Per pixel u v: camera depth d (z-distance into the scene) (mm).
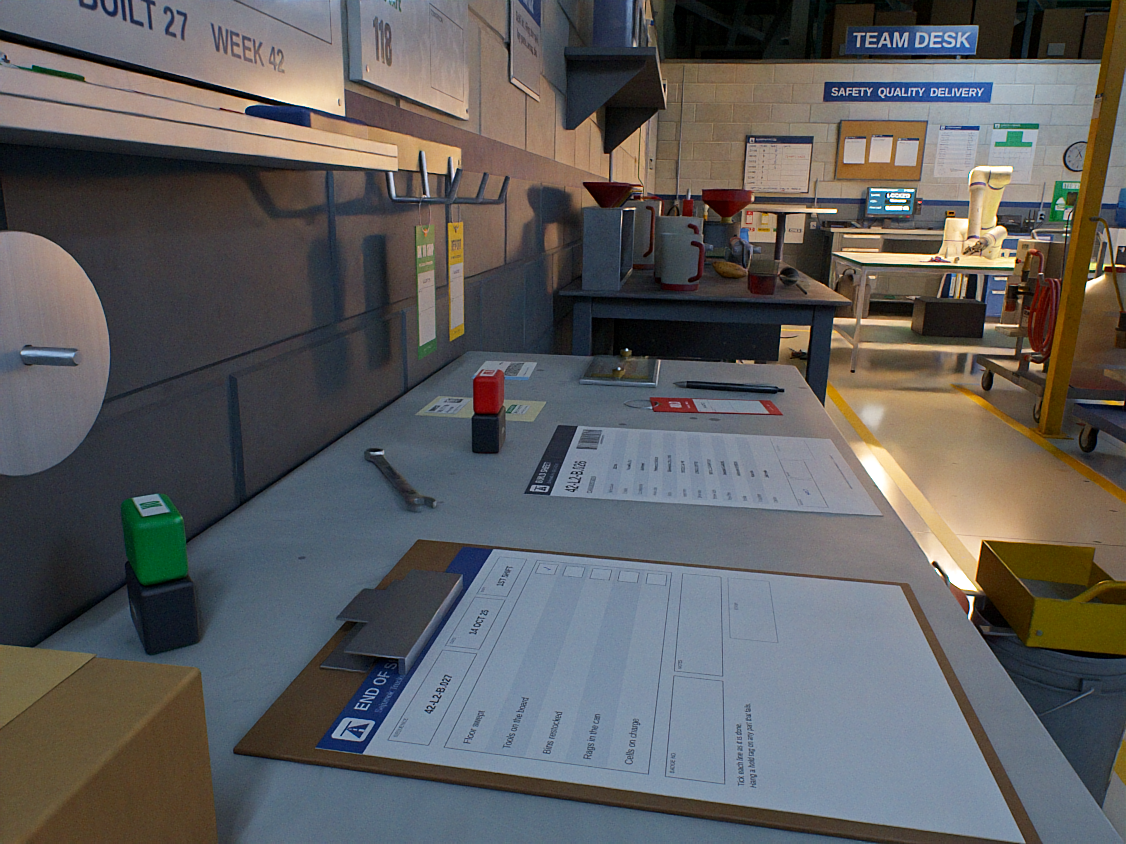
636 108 3333
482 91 1349
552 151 2087
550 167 2068
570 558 541
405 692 390
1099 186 4002
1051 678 1506
